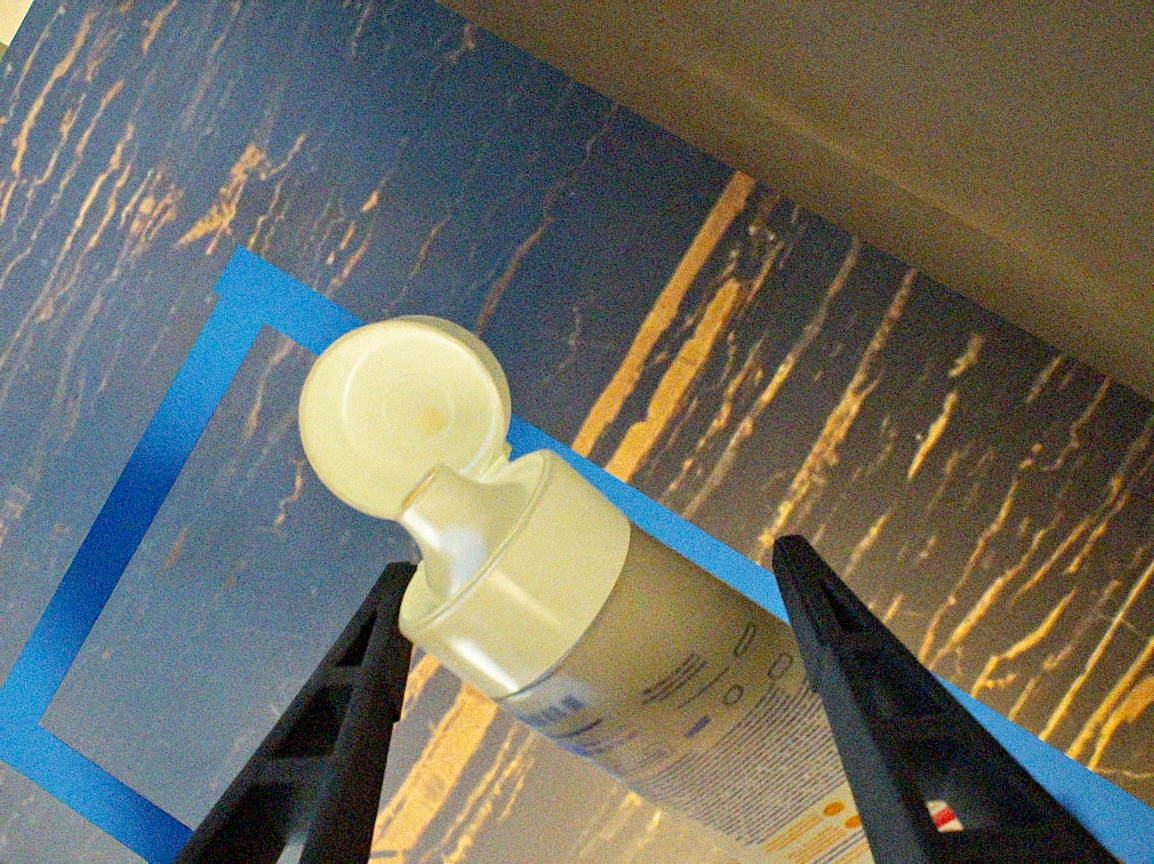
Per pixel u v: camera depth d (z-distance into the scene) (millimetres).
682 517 419
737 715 122
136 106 454
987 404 402
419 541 108
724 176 417
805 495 412
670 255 420
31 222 461
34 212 461
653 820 419
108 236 456
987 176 449
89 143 457
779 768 135
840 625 115
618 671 103
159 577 451
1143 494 393
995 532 401
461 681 431
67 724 457
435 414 141
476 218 432
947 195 496
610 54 579
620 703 106
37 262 461
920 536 405
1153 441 393
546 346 427
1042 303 568
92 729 455
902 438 406
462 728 431
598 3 514
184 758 449
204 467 449
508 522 105
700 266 418
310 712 102
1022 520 400
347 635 113
